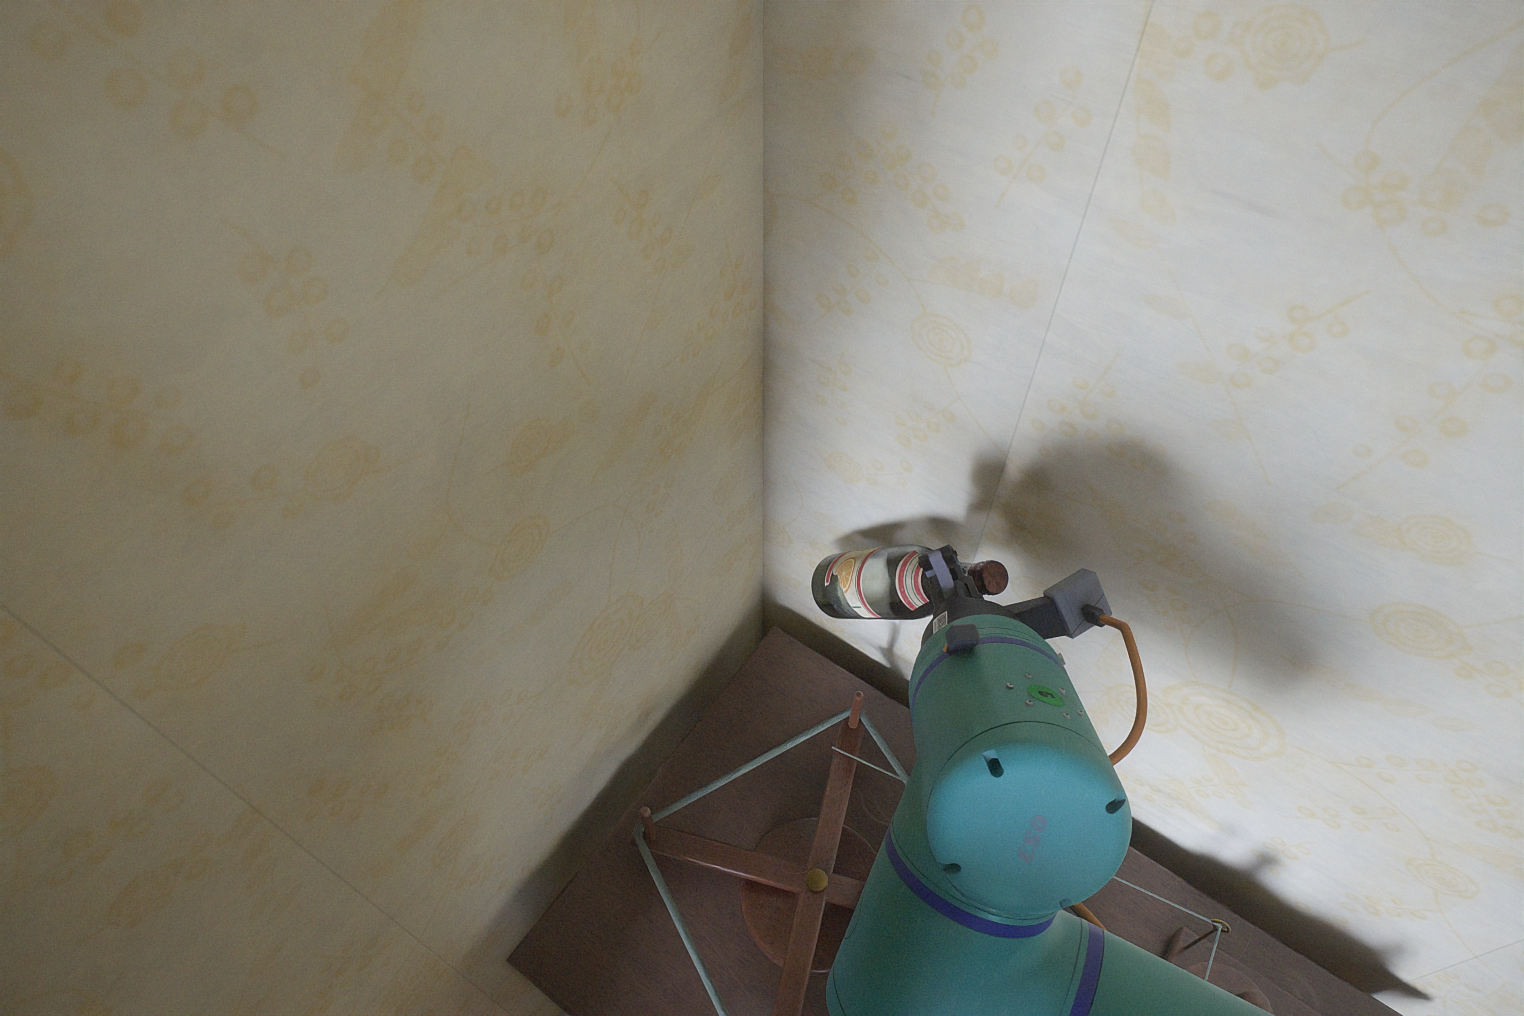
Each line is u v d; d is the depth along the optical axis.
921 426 0.807
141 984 0.566
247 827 0.579
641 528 0.832
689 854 0.947
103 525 0.405
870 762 1.055
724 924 0.954
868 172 0.661
